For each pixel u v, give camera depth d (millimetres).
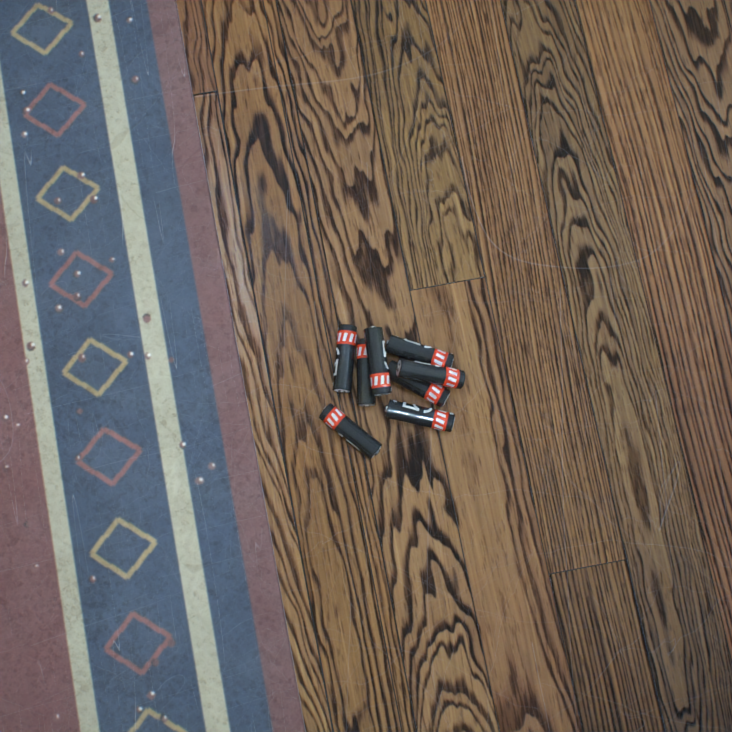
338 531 1010
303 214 1058
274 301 1044
